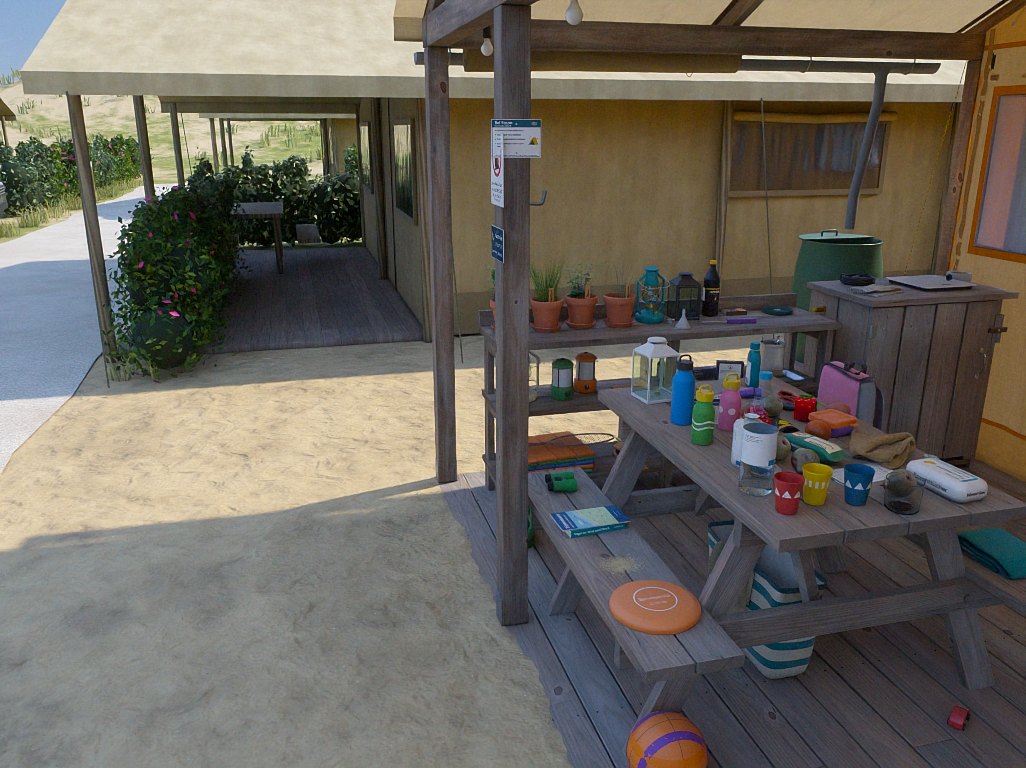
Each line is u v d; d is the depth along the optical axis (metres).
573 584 2.949
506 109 2.389
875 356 3.869
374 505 3.831
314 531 3.587
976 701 2.514
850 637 2.832
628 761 2.147
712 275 3.929
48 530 3.596
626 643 2.048
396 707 2.497
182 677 2.631
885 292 3.905
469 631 2.875
